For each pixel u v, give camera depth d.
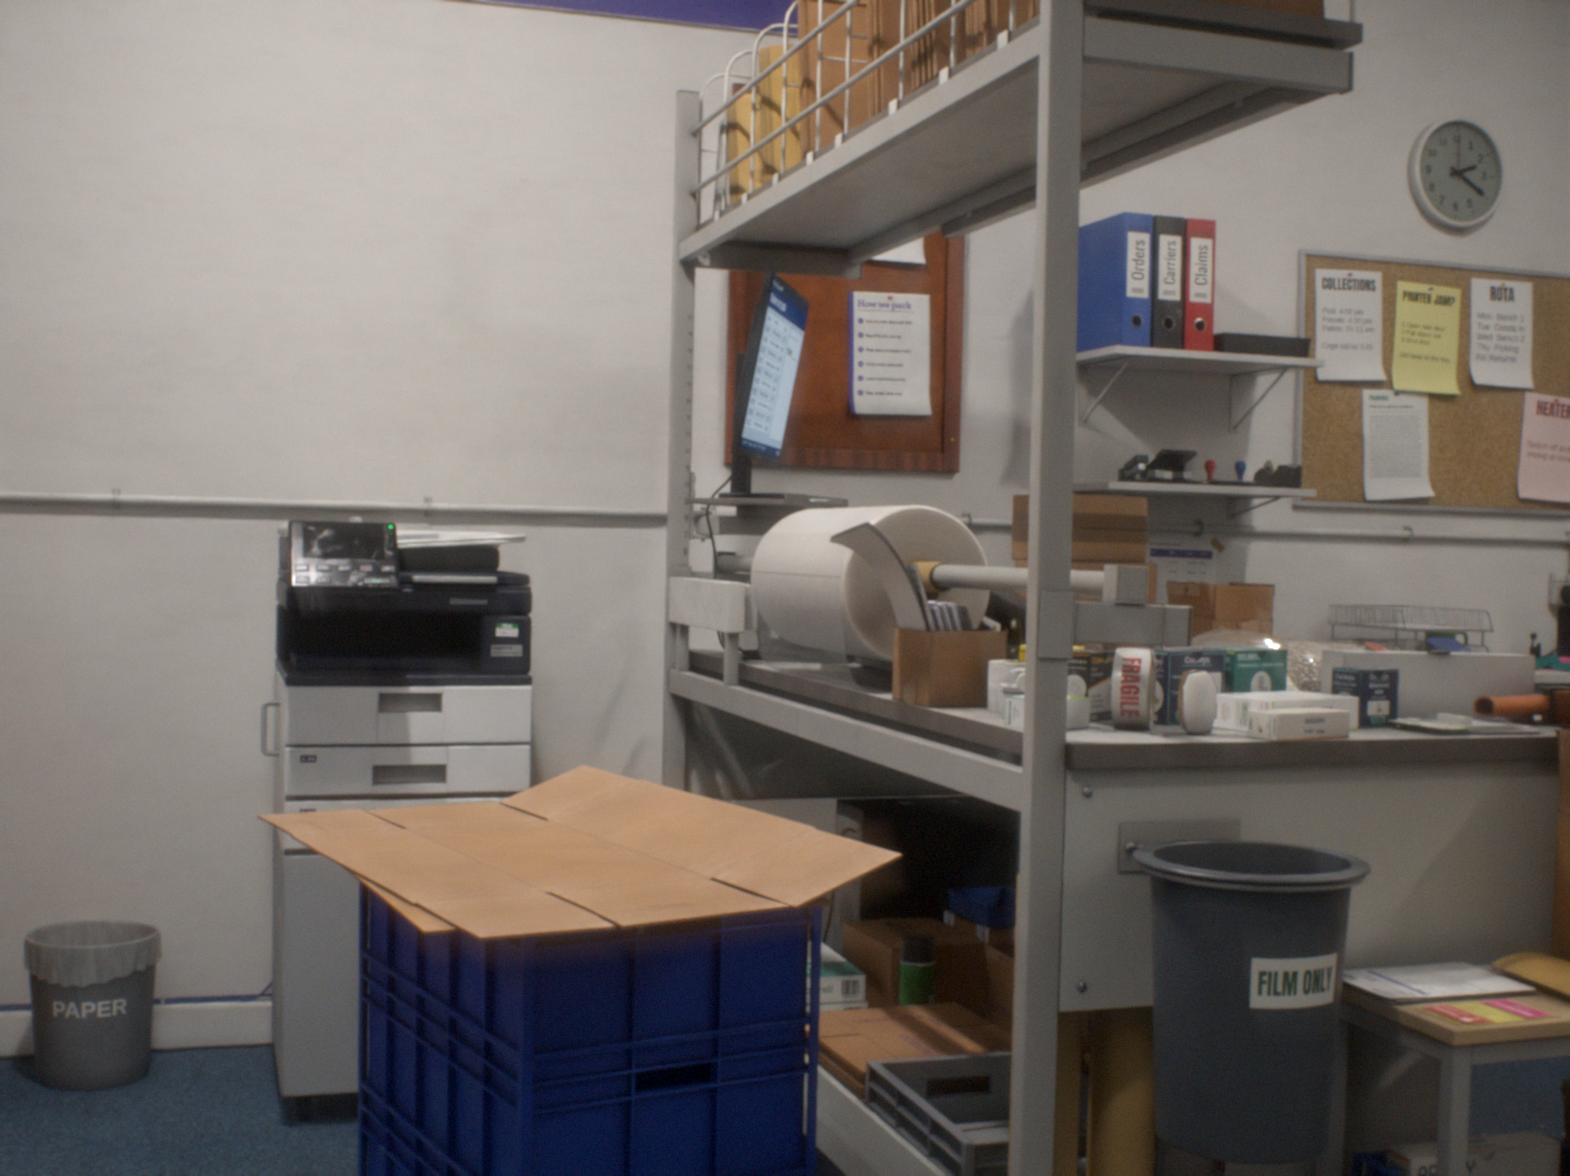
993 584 2.544
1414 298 4.822
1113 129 2.786
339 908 3.405
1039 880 2.172
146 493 3.873
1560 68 4.966
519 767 3.499
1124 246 4.240
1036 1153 2.183
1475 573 4.928
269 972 3.984
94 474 3.839
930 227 3.514
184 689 3.910
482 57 4.061
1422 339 4.834
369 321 4.005
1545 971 2.209
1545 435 4.968
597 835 2.403
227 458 3.922
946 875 3.837
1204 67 2.205
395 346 4.024
